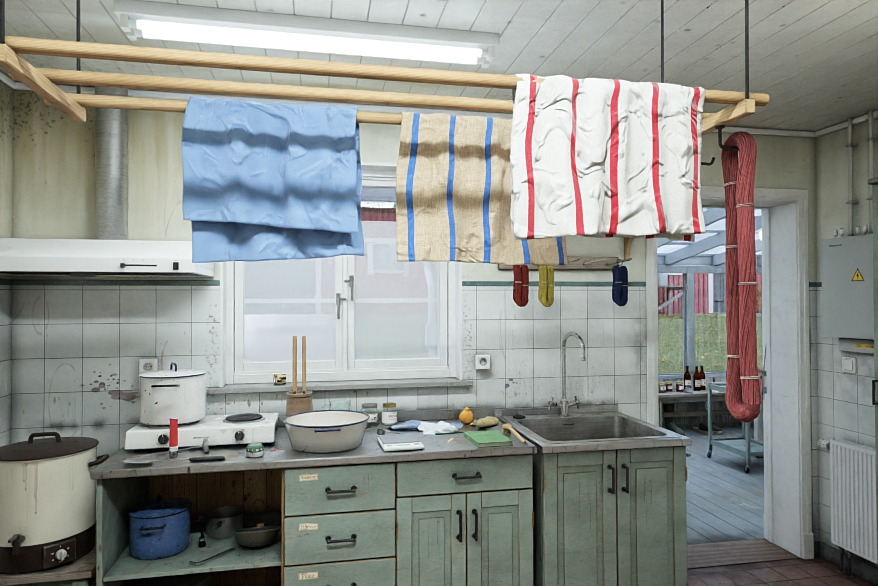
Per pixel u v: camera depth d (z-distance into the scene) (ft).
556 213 4.110
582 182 4.126
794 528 11.212
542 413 10.049
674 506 8.388
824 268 10.554
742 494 14.678
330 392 9.430
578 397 10.258
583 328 10.291
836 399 10.804
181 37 6.556
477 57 7.217
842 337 10.195
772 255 11.734
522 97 4.091
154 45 7.349
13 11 6.501
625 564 8.228
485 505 7.847
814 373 11.195
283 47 6.782
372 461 7.494
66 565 7.348
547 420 9.759
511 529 7.919
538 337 10.127
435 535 7.716
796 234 11.155
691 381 22.274
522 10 6.474
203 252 4.703
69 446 7.526
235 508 8.585
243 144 4.625
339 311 9.693
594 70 8.196
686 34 7.081
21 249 7.446
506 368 10.009
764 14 6.600
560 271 10.220
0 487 7.091
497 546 7.878
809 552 11.048
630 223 4.255
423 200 4.952
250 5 6.355
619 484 8.225
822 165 11.101
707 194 10.739
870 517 9.826
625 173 4.231
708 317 56.895
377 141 9.625
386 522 7.585
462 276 9.877
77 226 8.741
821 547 11.115
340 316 9.902
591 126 4.147
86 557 7.571
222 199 4.609
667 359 38.068
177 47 7.406
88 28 6.897
